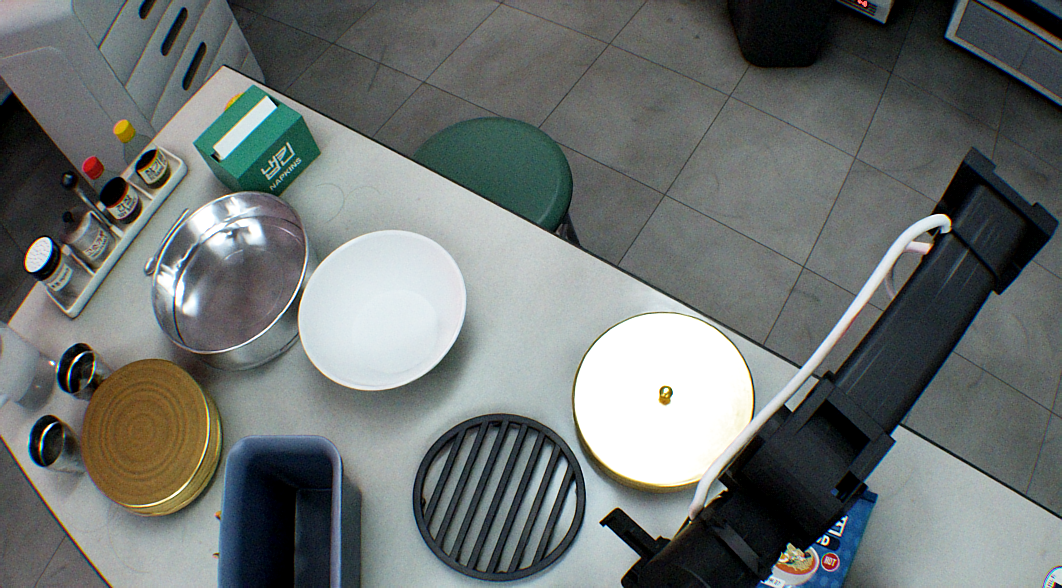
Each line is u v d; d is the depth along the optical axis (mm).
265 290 926
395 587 748
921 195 1786
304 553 769
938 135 1874
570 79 2067
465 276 923
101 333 936
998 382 1518
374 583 752
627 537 536
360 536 779
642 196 1858
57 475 835
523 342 874
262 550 698
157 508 760
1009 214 407
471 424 812
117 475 764
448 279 864
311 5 2365
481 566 754
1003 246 401
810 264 1724
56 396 894
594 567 742
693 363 797
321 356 822
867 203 1789
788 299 1687
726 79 2022
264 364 891
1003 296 1621
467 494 794
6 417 884
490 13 2236
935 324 395
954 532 704
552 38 2155
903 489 738
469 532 773
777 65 2036
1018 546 679
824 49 2057
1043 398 1479
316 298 856
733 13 2076
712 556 389
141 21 1472
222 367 884
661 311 876
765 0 1783
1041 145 1831
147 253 993
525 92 2059
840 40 2072
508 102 2047
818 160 1865
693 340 809
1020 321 1583
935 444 758
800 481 380
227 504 668
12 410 889
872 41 2064
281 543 743
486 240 944
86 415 801
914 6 2137
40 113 1508
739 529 399
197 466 779
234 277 940
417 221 968
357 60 2196
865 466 370
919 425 1502
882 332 401
